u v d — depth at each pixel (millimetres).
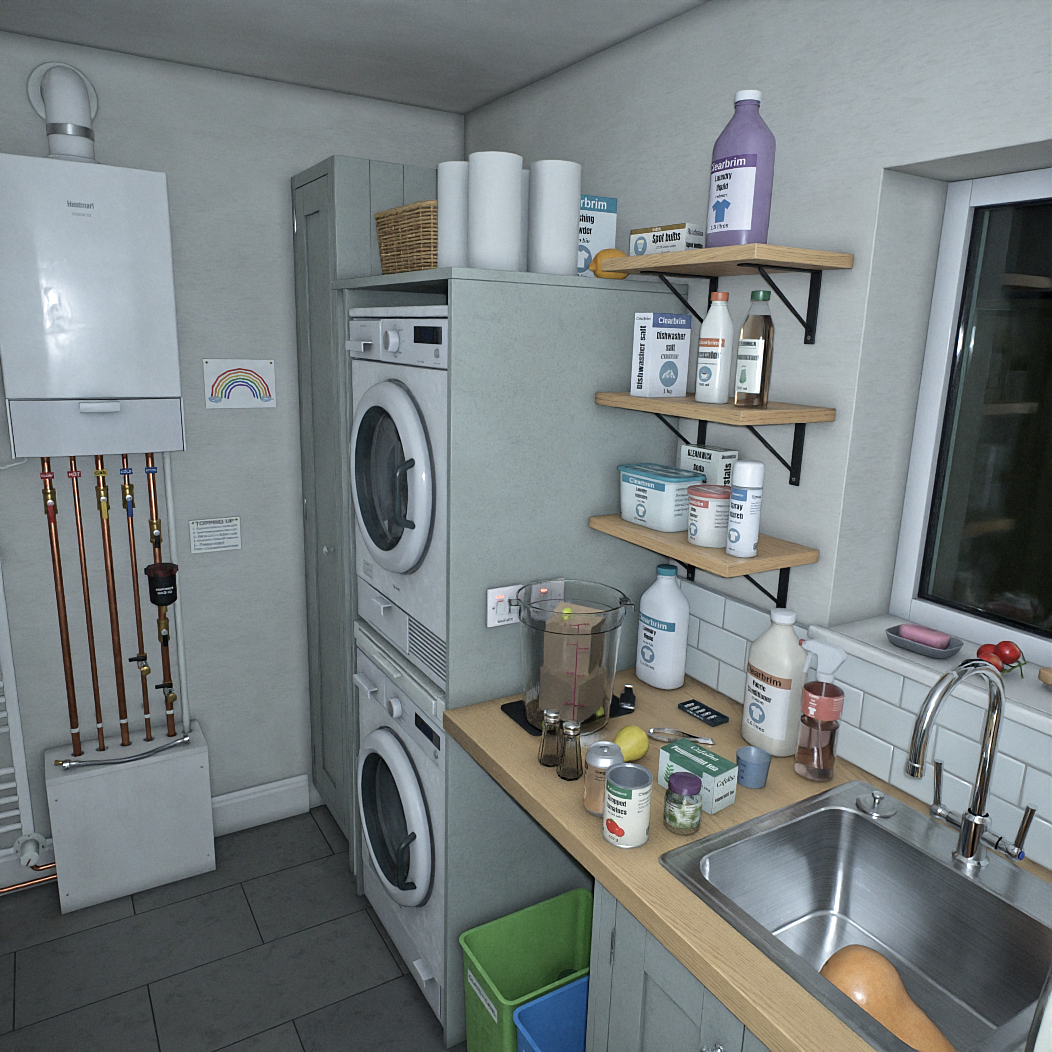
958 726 1392
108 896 2446
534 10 1805
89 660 2460
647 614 1899
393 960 2252
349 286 2056
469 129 2674
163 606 2386
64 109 1970
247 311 2479
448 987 1939
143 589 2496
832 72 1488
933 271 1552
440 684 1827
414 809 1951
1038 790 1286
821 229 1541
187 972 2189
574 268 1754
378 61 2181
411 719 1982
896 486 1636
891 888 1374
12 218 1895
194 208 2346
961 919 1271
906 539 1660
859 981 1103
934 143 1337
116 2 1833
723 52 1707
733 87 1693
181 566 2540
